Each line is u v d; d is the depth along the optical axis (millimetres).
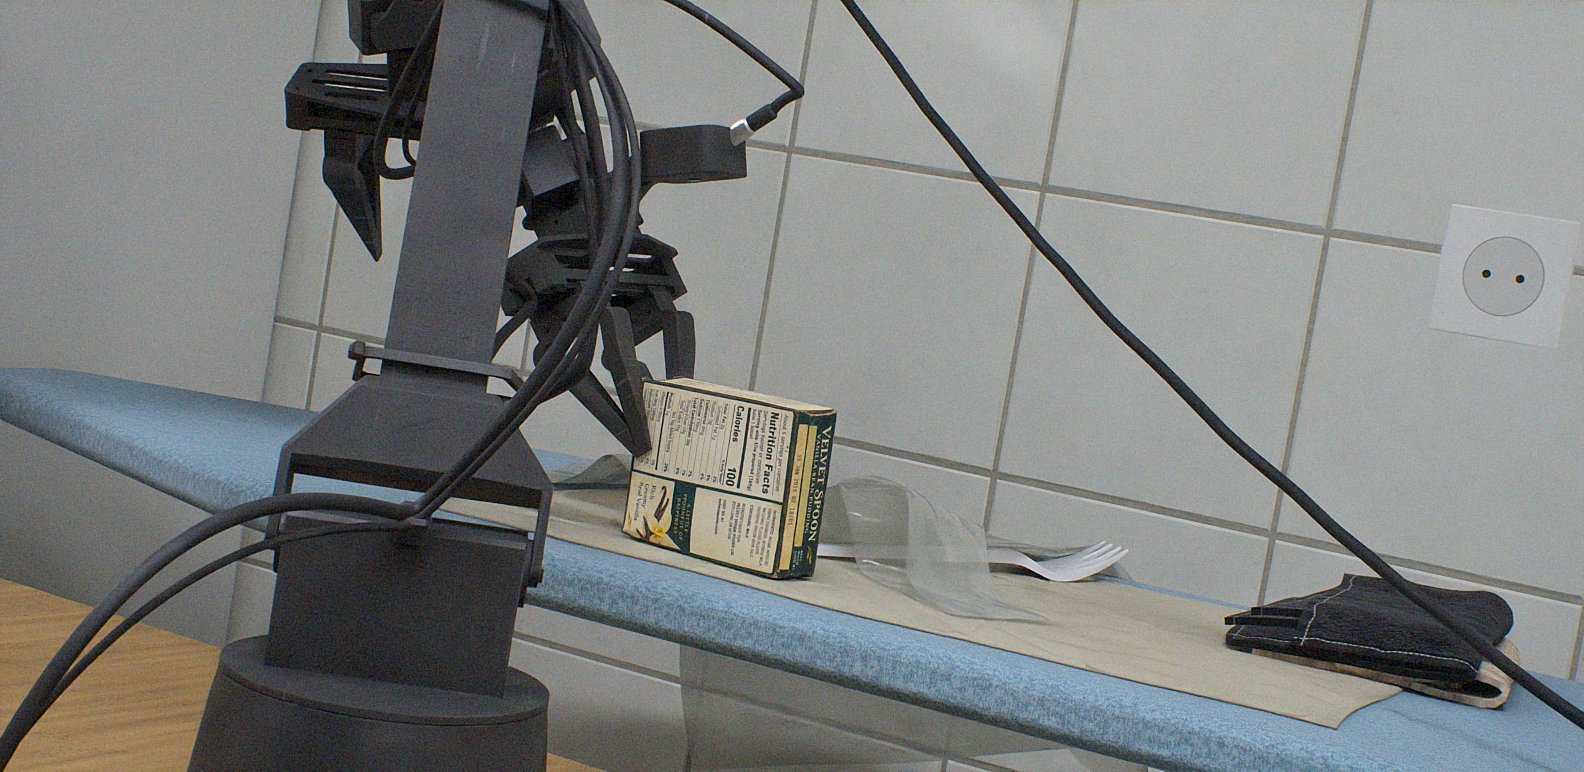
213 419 1459
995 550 1345
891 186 1664
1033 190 1616
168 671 1160
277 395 1918
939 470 1645
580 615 1162
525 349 1808
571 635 1784
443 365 874
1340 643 1187
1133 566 1578
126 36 1707
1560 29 1454
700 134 1214
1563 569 1449
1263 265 1539
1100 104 1592
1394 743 1034
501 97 904
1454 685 1184
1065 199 1603
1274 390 1535
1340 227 1516
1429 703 1154
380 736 813
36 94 1641
